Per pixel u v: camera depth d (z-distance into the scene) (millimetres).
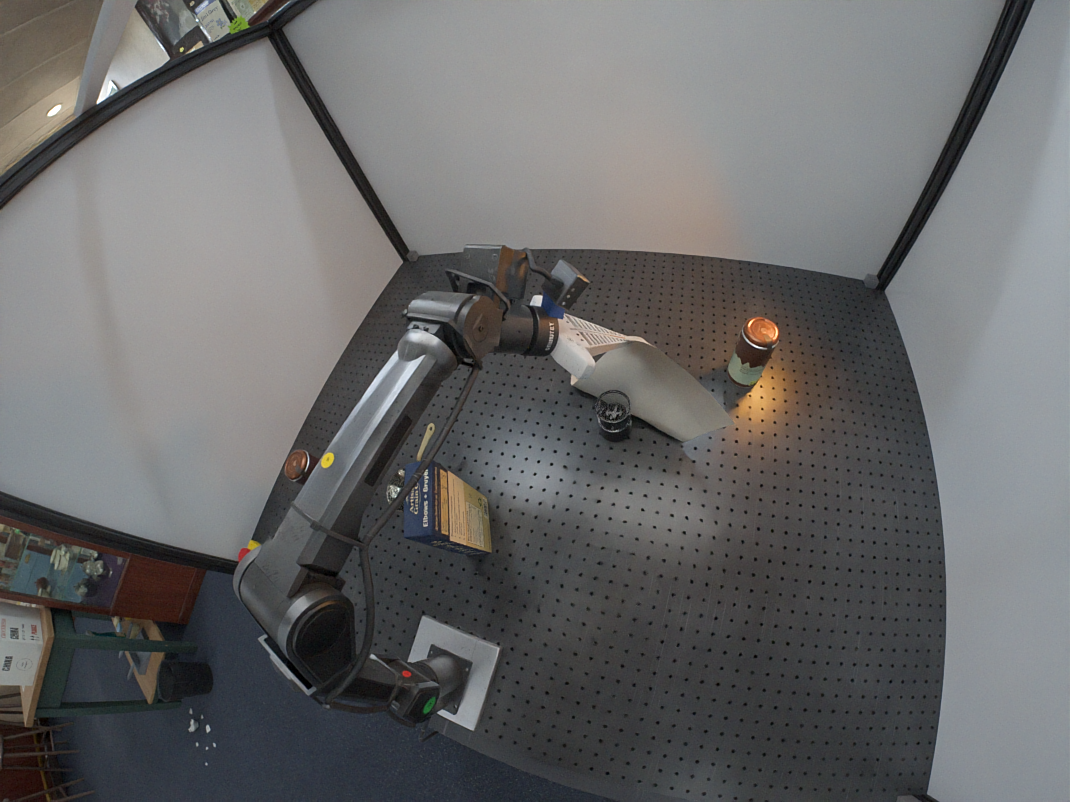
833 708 317
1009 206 246
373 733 1030
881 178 457
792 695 348
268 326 698
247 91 465
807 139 471
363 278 964
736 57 399
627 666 436
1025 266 237
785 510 492
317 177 719
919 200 442
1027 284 237
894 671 310
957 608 298
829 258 670
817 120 432
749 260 775
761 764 307
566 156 687
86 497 332
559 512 585
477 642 483
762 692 365
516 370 757
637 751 364
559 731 402
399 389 255
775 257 736
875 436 500
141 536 430
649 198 725
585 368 391
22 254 198
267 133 550
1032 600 179
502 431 689
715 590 462
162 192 390
